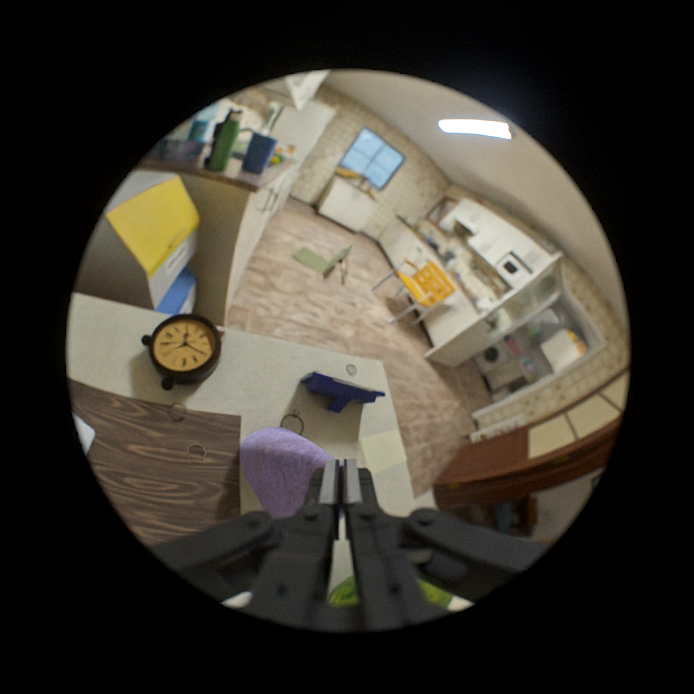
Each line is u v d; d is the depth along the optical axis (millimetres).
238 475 225
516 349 3103
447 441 1746
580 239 895
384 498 329
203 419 238
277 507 125
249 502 211
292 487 114
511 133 580
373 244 4227
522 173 1004
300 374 390
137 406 179
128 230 201
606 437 380
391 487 353
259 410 302
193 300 709
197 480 186
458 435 1924
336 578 188
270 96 647
